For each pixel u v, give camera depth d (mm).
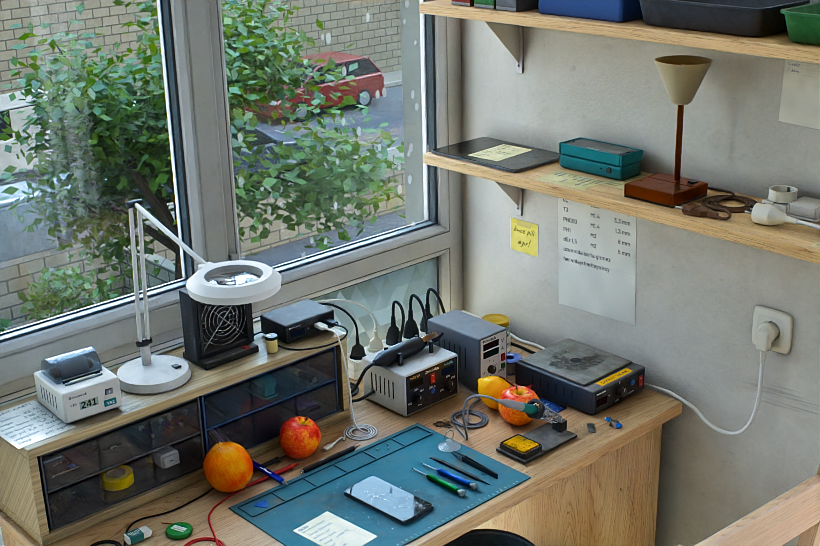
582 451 2196
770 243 1935
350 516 2000
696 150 2237
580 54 2388
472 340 2406
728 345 2296
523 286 2681
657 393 2416
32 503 1916
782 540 1846
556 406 2364
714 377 2341
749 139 2144
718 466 2390
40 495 1910
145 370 2092
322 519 1993
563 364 2417
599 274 2500
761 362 2207
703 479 2428
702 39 1933
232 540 1943
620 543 2565
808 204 2023
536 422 2311
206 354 2158
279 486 2100
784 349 2190
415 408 2350
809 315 2143
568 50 2408
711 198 2143
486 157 2444
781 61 2055
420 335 2634
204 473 2066
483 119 2641
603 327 2530
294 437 2157
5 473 1979
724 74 2148
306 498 2059
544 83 2479
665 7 1996
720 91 2164
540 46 2462
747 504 2359
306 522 1986
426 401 2367
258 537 1950
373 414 2362
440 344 2485
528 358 2450
